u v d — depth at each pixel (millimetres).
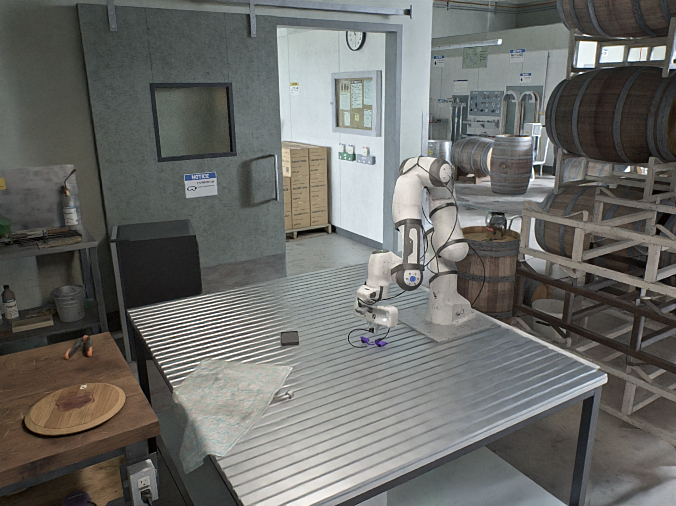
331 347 2085
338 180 6581
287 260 5786
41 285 3779
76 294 3495
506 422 1627
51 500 1904
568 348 3088
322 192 6680
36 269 3738
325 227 6836
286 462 1446
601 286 3162
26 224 3629
